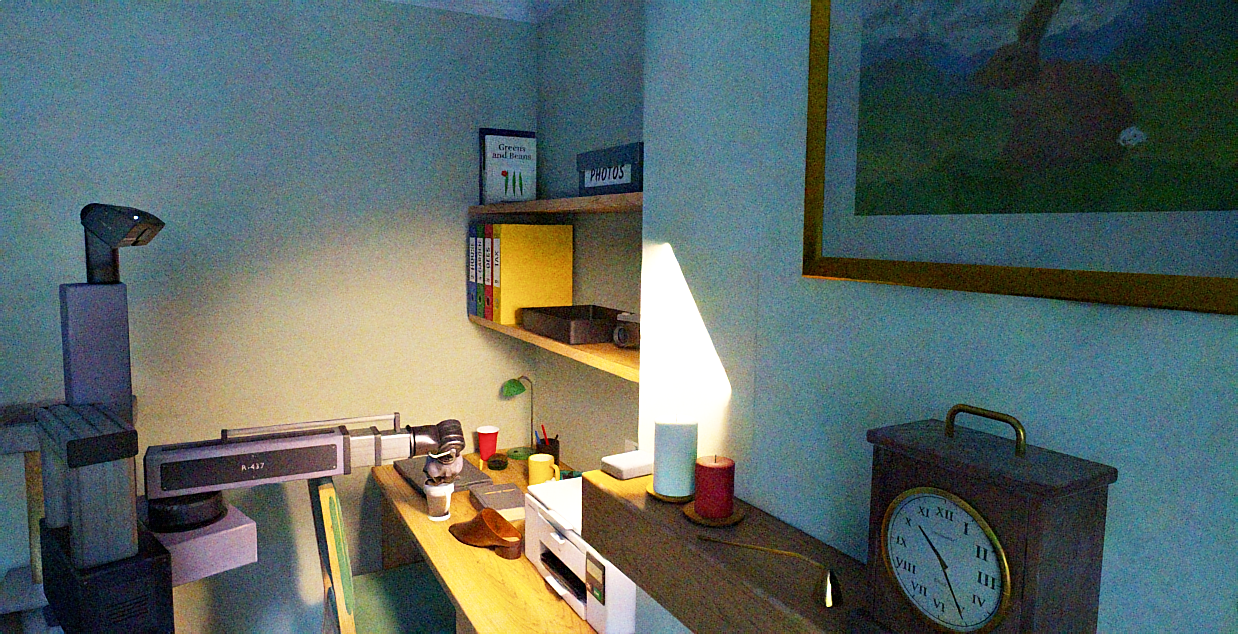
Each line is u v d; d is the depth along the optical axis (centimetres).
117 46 204.1
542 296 233.0
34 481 188.2
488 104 256.8
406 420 253.0
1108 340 63.7
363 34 234.9
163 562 135.3
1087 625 61.0
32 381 201.8
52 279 201.9
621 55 209.2
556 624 149.0
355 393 244.0
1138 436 61.9
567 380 249.5
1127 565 63.0
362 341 243.6
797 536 96.5
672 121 123.8
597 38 221.9
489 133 248.9
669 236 125.9
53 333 203.1
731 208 110.5
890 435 69.0
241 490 229.8
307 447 160.5
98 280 152.2
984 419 74.6
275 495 234.8
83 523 128.1
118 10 203.5
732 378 111.6
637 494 111.5
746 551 91.8
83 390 150.6
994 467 59.7
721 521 99.1
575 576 160.2
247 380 227.9
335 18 230.5
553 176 254.1
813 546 93.4
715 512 100.1
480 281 242.5
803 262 94.2
